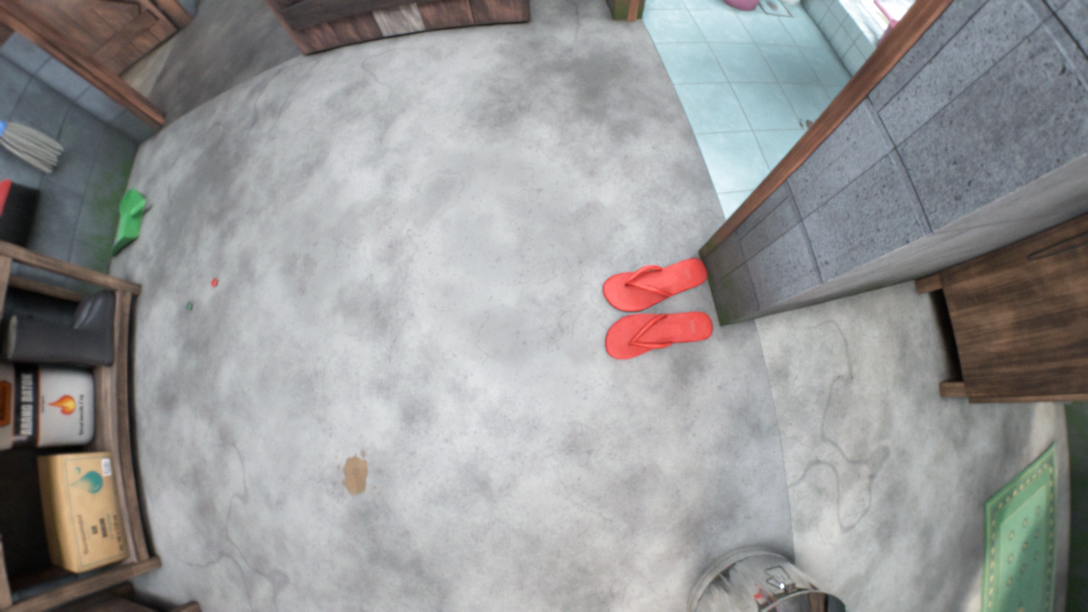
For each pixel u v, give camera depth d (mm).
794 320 857
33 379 520
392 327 875
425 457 812
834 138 371
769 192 543
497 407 834
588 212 922
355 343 869
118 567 573
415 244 916
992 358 610
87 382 726
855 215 372
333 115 1018
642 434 815
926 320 846
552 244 907
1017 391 532
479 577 753
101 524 580
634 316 855
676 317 853
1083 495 608
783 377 831
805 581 549
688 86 1004
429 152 971
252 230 945
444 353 860
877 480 764
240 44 1159
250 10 1222
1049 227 407
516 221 921
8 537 351
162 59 1222
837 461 782
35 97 521
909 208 288
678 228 910
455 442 819
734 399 824
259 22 1185
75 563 450
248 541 759
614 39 1049
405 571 755
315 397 843
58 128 644
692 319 851
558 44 1047
